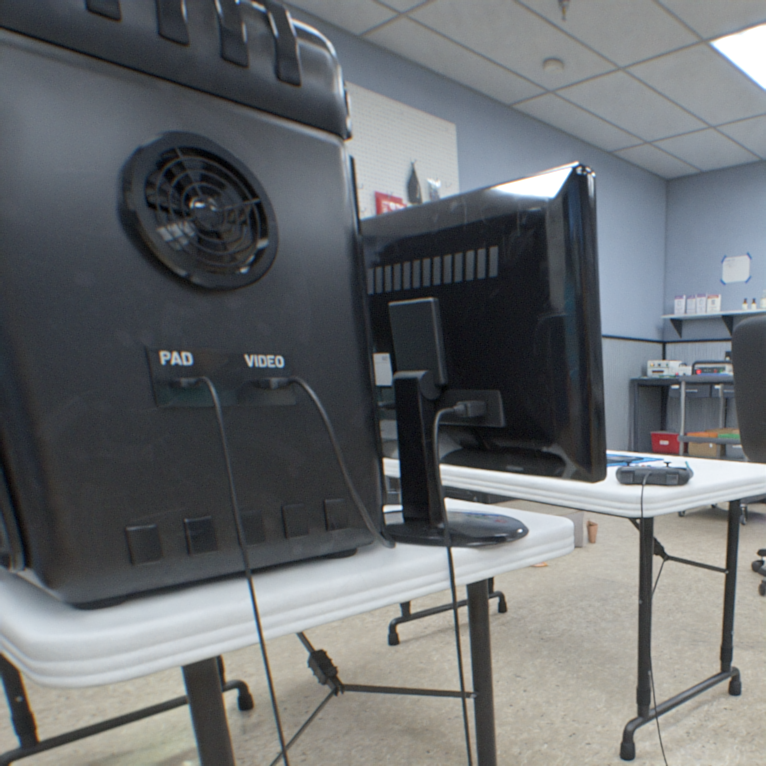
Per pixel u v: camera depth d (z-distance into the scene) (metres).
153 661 0.556
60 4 0.468
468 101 4.590
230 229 0.568
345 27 3.808
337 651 2.101
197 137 0.531
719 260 6.428
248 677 1.911
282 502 0.655
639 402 6.806
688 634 2.264
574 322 0.702
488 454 0.841
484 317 0.754
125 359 0.534
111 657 0.533
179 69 0.529
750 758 1.508
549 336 0.718
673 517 4.305
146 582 0.582
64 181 0.486
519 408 0.767
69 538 0.526
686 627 2.330
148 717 1.542
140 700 1.768
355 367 0.690
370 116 4.033
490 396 0.785
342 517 0.704
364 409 0.707
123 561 0.558
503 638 2.218
